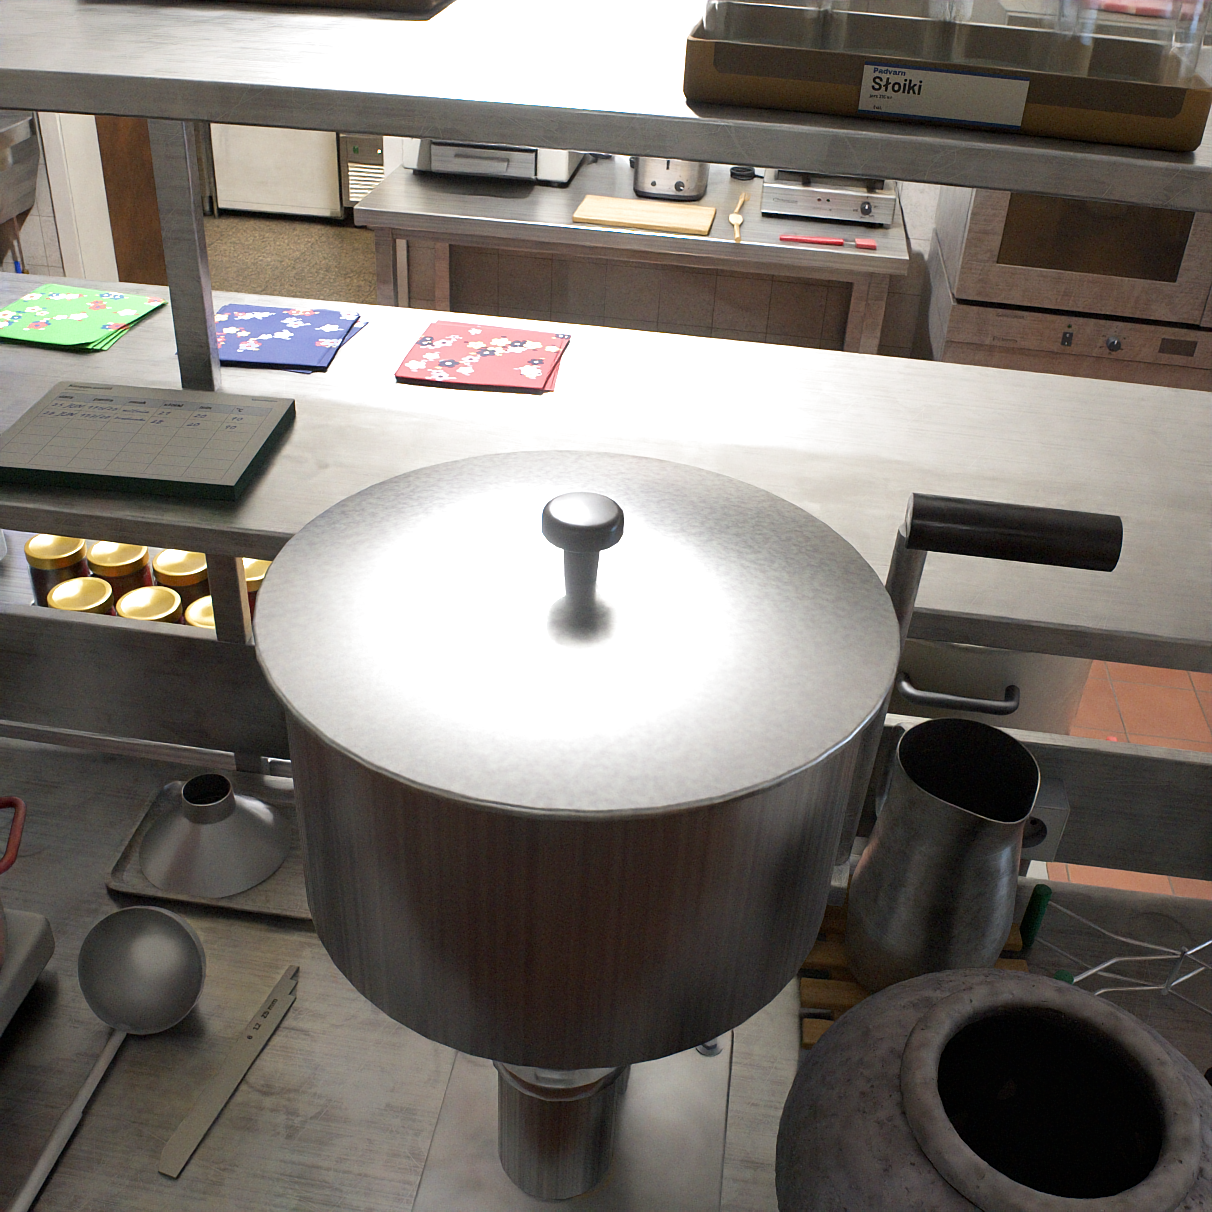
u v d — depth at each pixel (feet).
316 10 3.092
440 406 3.538
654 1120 3.233
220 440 3.209
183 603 4.704
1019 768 3.344
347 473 3.192
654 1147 3.169
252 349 3.768
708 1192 3.073
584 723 1.528
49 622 4.089
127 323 3.894
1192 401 3.839
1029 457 3.458
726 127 2.319
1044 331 9.212
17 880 3.844
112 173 12.994
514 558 1.802
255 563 4.733
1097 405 3.773
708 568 1.811
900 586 2.281
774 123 2.311
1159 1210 2.248
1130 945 3.846
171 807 4.132
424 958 1.653
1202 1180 2.367
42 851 3.950
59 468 3.051
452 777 1.454
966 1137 3.076
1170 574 2.982
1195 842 3.916
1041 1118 3.026
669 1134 3.202
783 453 3.401
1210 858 3.942
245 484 3.103
